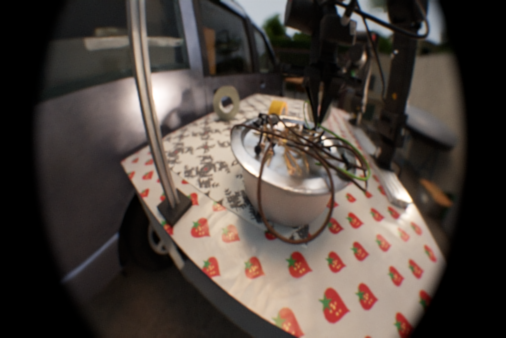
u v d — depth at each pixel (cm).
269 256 17.4
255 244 19.0
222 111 63.0
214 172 32.9
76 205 24.5
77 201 24.9
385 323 7.6
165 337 43.7
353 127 58.3
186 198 24.3
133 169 31.7
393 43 20.7
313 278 14.2
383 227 17.9
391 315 7.9
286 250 18.0
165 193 21.2
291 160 20.3
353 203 23.9
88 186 28.5
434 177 113.7
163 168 19.6
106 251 33.5
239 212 23.7
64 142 21.1
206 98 82.5
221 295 53.2
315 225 21.1
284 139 22.4
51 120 17.3
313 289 13.1
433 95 124.7
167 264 70.2
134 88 41.6
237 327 54.0
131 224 48.8
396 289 9.8
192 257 16.6
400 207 20.4
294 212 17.8
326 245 17.8
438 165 108.6
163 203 22.6
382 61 269.1
